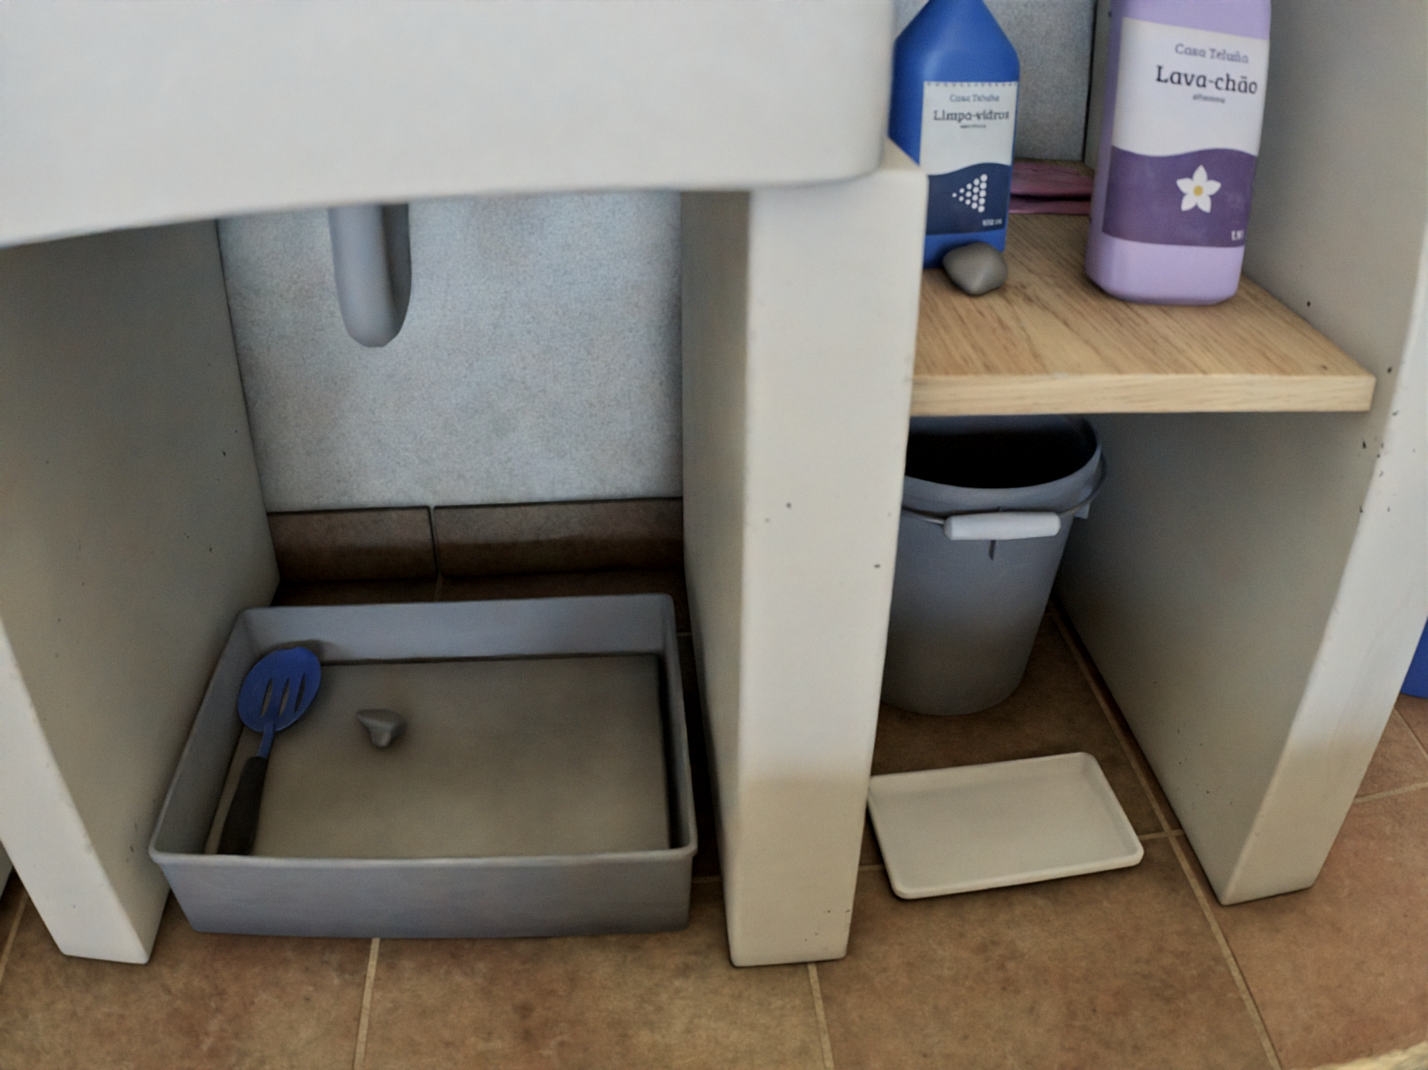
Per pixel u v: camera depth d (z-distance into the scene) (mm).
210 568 943
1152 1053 671
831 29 417
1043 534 839
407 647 990
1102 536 1010
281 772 858
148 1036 671
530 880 739
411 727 910
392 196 438
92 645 697
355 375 1058
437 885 737
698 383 858
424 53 408
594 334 1057
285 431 1080
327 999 718
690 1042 700
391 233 757
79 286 684
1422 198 513
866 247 503
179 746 842
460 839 805
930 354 585
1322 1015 675
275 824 809
